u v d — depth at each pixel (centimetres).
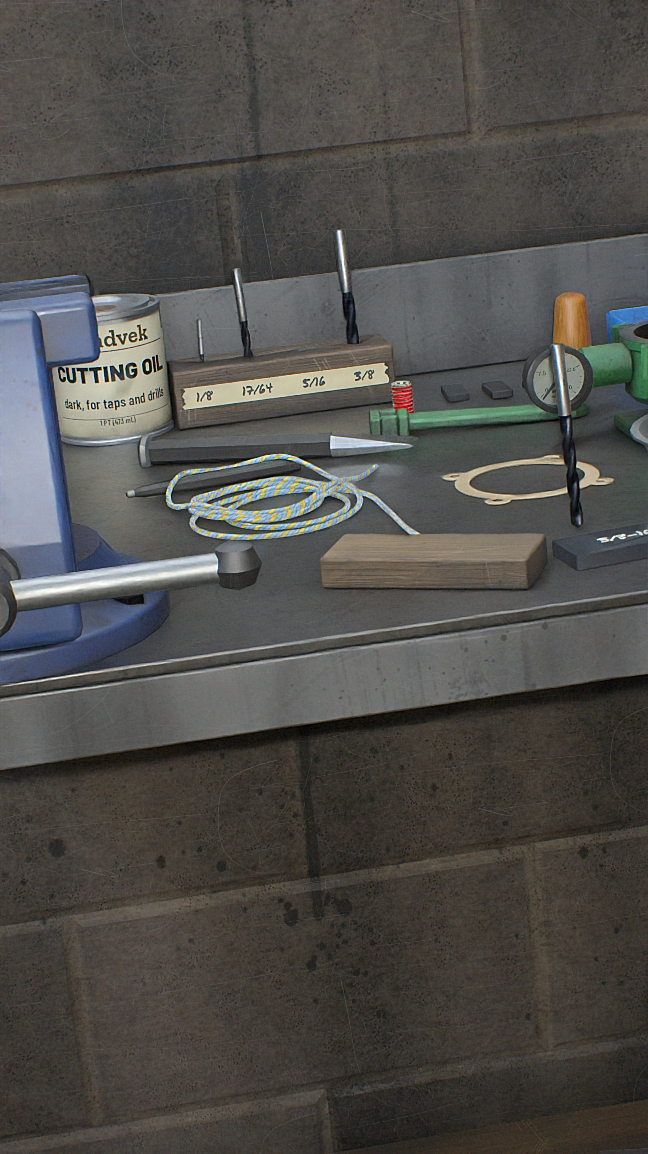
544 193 193.1
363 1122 214.0
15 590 115.7
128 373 178.8
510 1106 216.0
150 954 206.2
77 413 180.1
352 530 152.1
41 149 185.8
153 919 205.3
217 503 160.1
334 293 189.9
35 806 200.8
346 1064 212.2
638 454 162.9
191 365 183.1
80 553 136.8
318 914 207.7
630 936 213.1
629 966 214.0
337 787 204.7
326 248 191.5
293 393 183.0
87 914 204.6
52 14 183.1
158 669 131.5
